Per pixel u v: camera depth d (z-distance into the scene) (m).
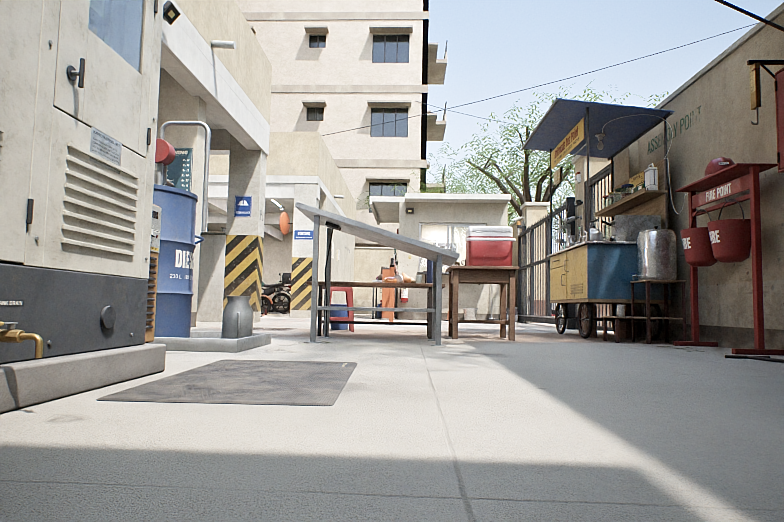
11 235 1.211
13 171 1.214
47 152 1.326
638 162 5.493
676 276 4.245
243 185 7.273
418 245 3.491
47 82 1.321
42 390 1.251
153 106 1.864
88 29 1.486
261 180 7.330
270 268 17.654
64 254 1.398
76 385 1.379
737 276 3.802
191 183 5.385
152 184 1.867
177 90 5.467
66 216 1.403
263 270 17.660
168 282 2.895
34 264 1.287
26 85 1.250
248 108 6.614
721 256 3.479
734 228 3.414
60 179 1.377
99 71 1.540
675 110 4.740
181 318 2.974
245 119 6.503
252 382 1.629
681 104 4.636
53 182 1.350
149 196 1.847
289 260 17.645
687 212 4.504
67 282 1.412
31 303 1.279
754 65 3.231
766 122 3.519
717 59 4.065
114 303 1.639
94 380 1.458
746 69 3.740
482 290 10.729
